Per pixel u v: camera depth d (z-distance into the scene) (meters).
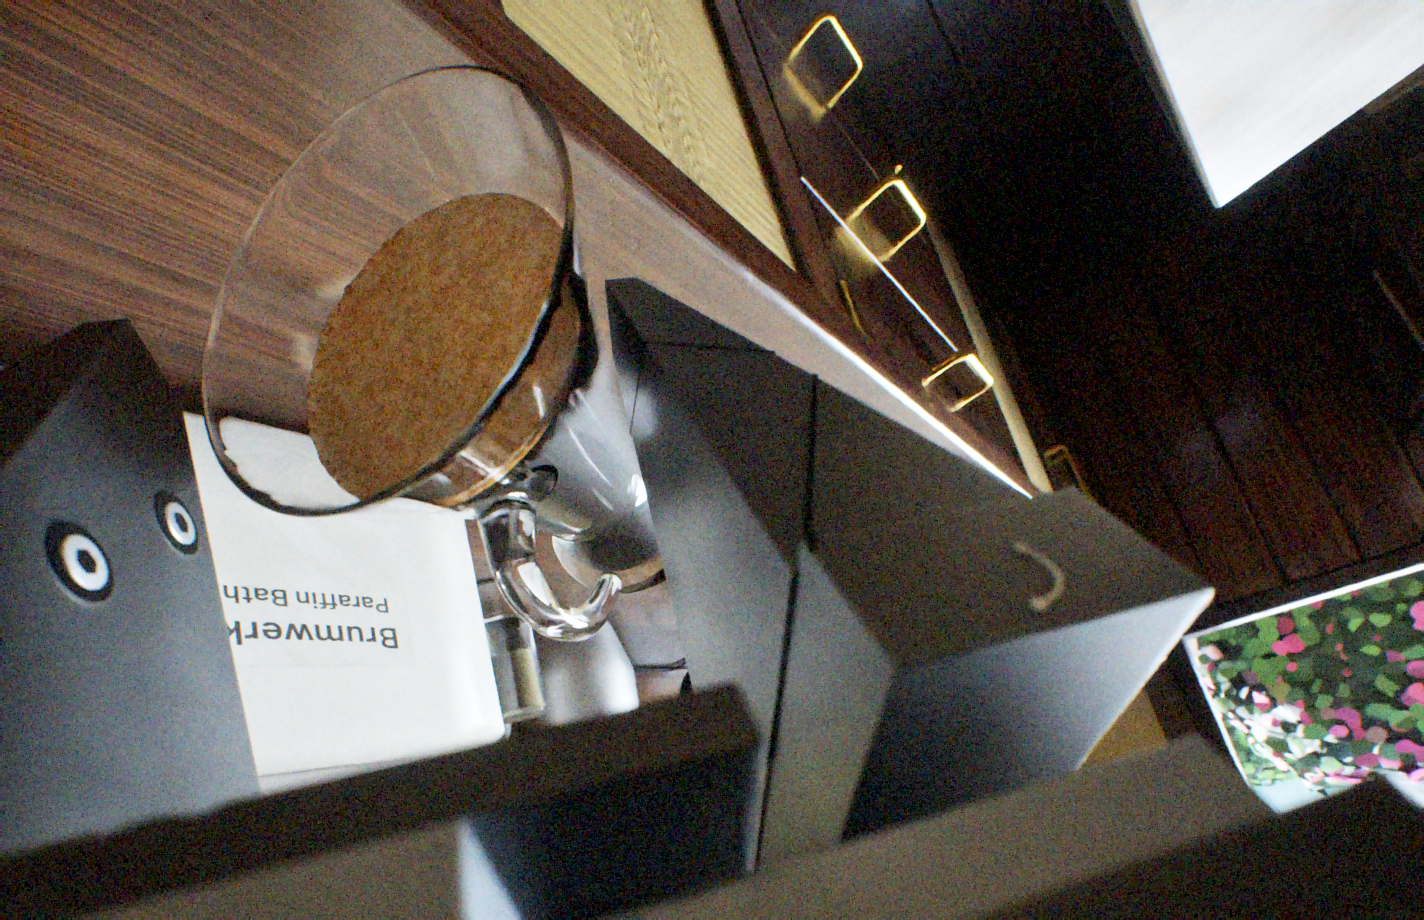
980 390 0.697
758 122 0.475
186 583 0.080
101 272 0.206
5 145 0.169
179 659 0.075
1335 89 0.245
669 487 0.083
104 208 0.189
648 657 0.881
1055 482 1.119
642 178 0.226
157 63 0.161
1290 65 0.230
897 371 0.408
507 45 0.187
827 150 0.627
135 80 0.163
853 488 0.056
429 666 0.299
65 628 0.059
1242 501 1.291
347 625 0.277
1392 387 1.058
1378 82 0.247
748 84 0.490
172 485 0.082
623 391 0.100
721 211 0.271
